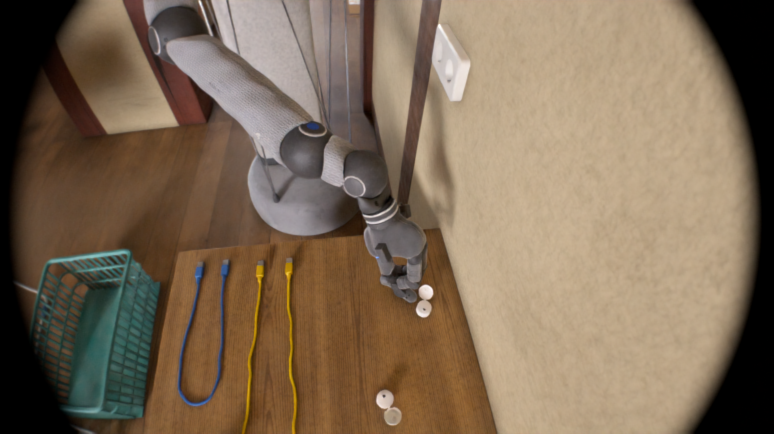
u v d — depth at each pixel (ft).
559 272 1.129
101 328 3.785
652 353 0.743
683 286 0.655
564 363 1.120
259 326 2.017
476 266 1.886
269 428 1.684
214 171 5.490
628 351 0.824
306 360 1.914
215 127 6.171
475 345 1.996
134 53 4.866
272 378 1.841
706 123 0.568
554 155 1.103
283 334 1.997
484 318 1.829
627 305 0.828
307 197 4.486
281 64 3.784
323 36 8.568
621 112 0.796
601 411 0.926
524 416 1.420
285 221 4.550
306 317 2.069
